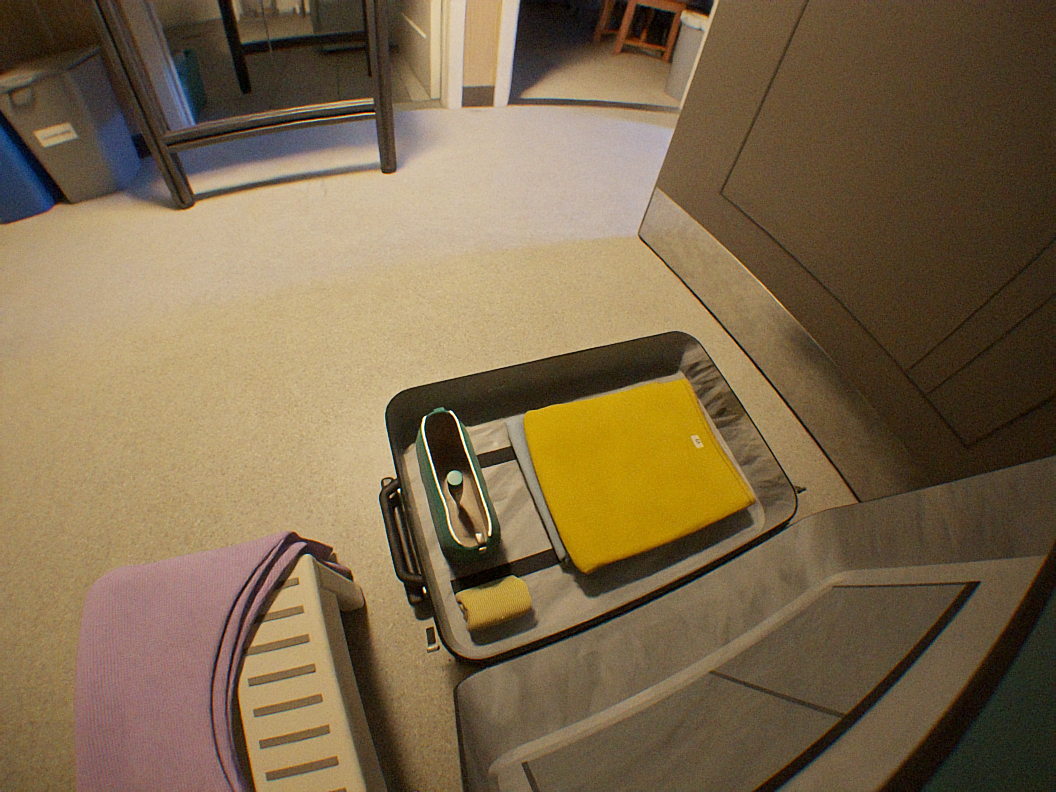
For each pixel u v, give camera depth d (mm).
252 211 979
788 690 290
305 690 275
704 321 911
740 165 713
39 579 418
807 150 580
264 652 286
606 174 1276
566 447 590
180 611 272
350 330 776
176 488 549
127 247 857
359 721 299
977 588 272
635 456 603
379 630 489
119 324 714
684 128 799
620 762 283
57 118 754
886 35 396
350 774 242
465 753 214
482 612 456
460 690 346
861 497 664
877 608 344
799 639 369
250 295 801
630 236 1072
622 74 2173
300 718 261
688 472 598
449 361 761
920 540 365
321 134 1279
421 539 541
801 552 495
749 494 582
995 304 395
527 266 942
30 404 573
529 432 596
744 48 598
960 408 469
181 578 288
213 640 267
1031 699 101
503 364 771
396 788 376
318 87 1589
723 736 267
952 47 335
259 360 710
